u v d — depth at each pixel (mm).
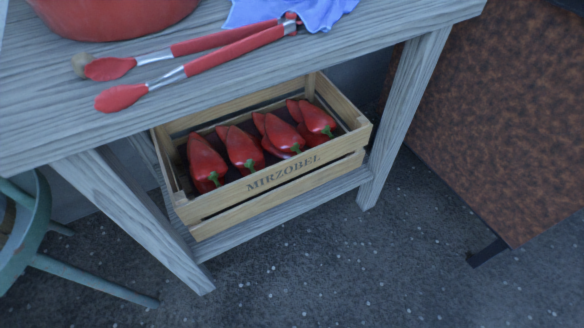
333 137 771
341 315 836
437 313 835
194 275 744
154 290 885
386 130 724
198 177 687
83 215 1034
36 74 367
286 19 397
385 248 951
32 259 531
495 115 641
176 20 428
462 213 1022
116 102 312
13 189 509
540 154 587
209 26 431
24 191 530
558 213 599
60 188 909
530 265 911
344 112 821
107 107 309
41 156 307
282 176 701
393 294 867
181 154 811
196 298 870
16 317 847
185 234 761
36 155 304
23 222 543
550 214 615
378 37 418
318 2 419
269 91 885
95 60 333
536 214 643
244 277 904
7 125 313
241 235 757
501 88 607
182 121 812
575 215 1010
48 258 558
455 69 686
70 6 359
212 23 436
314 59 391
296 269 916
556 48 497
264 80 376
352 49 411
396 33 430
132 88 314
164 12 407
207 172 692
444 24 468
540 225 644
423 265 917
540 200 623
